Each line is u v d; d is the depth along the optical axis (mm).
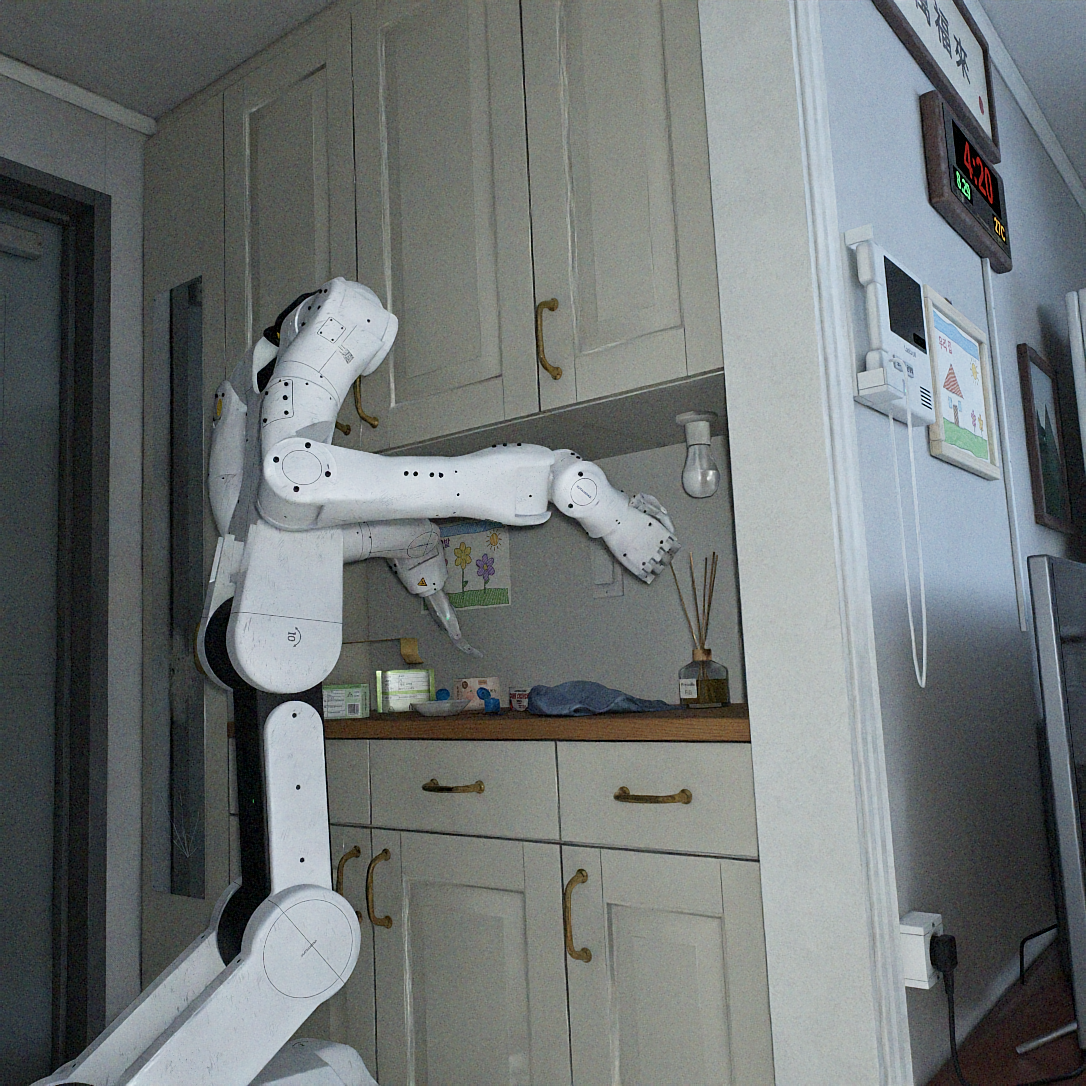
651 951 1382
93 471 2168
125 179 2323
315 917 1371
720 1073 1312
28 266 2227
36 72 2157
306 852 1410
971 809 1501
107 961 2083
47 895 2105
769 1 1292
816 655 1192
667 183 1462
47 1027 2075
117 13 1996
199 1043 1267
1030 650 1905
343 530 1738
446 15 1764
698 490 1602
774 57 1282
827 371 1226
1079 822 1150
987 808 1567
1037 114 2520
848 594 1190
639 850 1415
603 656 1912
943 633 1492
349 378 1305
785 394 1240
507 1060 1521
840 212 1348
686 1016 1343
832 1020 1150
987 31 2164
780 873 1201
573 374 1534
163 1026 1398
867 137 1477
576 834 1471
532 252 1606
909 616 1320
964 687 1544
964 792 1484
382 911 1704
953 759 1461
